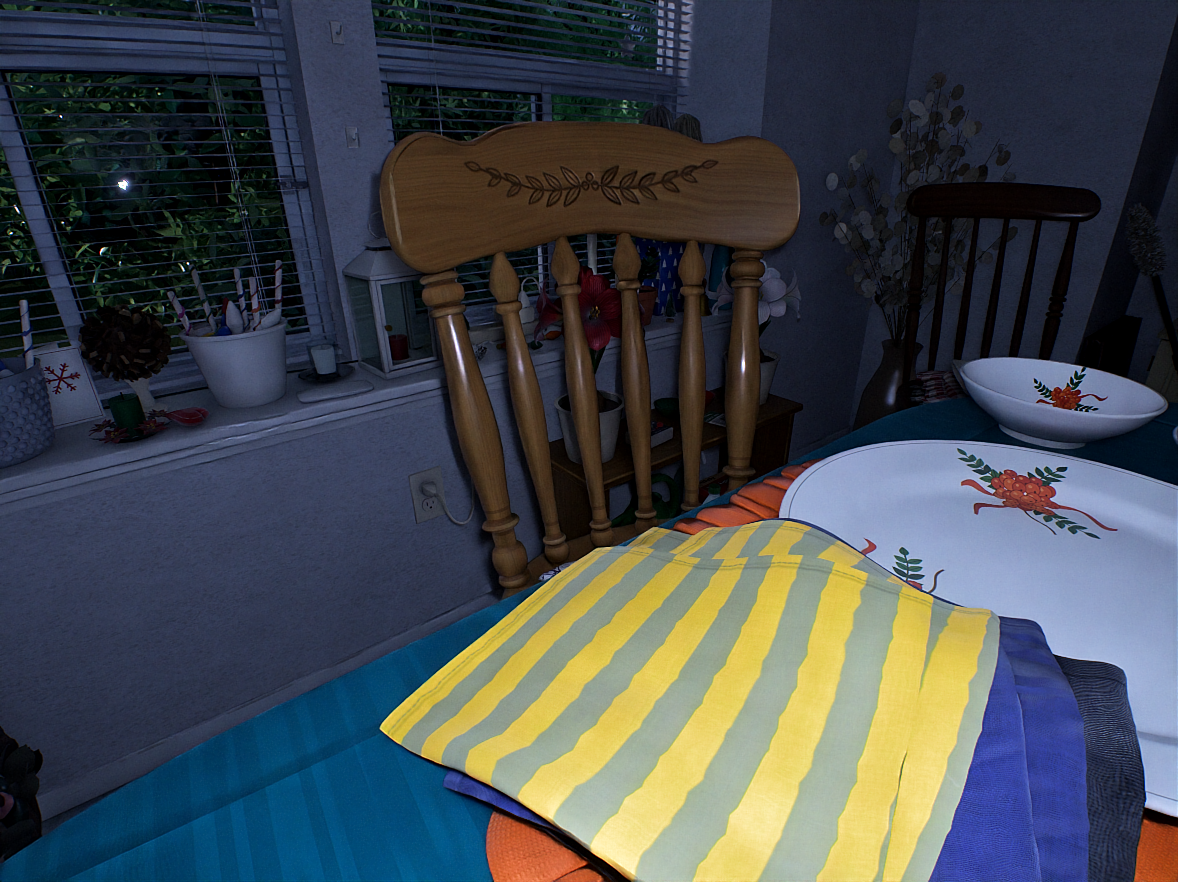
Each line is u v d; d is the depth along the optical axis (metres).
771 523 0.290
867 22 1.551
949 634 0.209
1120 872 0.145
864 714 0.187
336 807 0.191
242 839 0.180
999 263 1.421
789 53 1.406
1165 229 1.747
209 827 0.184
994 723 0.173
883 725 0.181
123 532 0.868
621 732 0.194
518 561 0.750
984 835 0.152
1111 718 0.183
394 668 0.247
